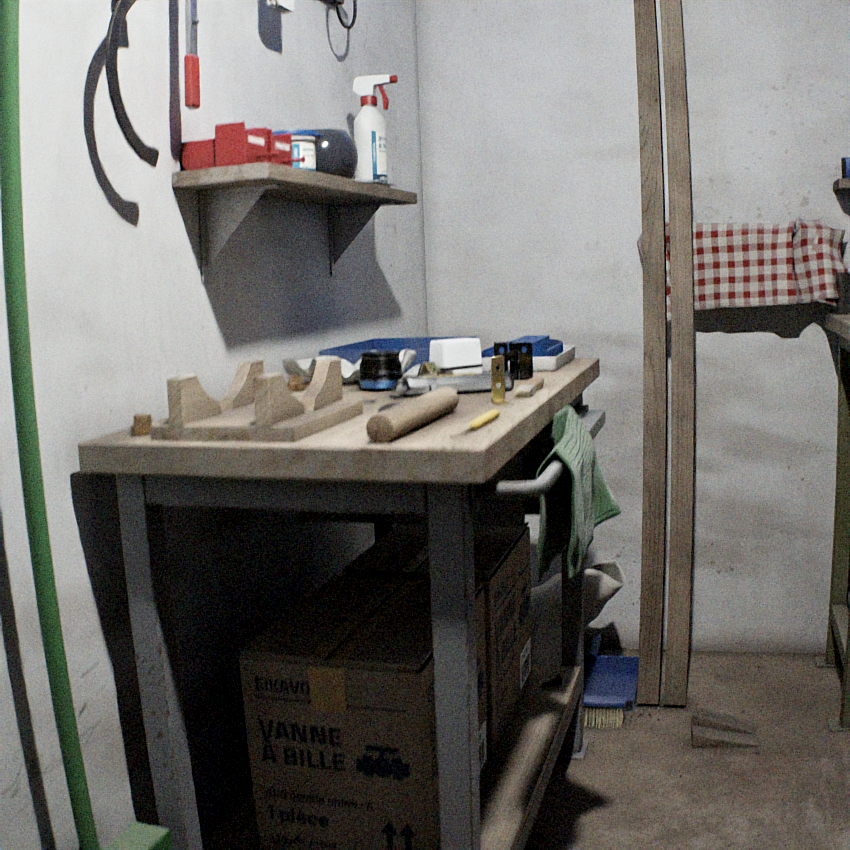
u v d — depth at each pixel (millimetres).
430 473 1027
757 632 2493
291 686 1267
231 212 1454
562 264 2495
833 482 2387
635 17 2239
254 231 1637
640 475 2520
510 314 2550
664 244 2228
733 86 2312
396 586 1538
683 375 2210
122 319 1268
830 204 2291
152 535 1176
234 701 1567
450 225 2558
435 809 1283
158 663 1192
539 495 1084
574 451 1251
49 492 1121
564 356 1807
